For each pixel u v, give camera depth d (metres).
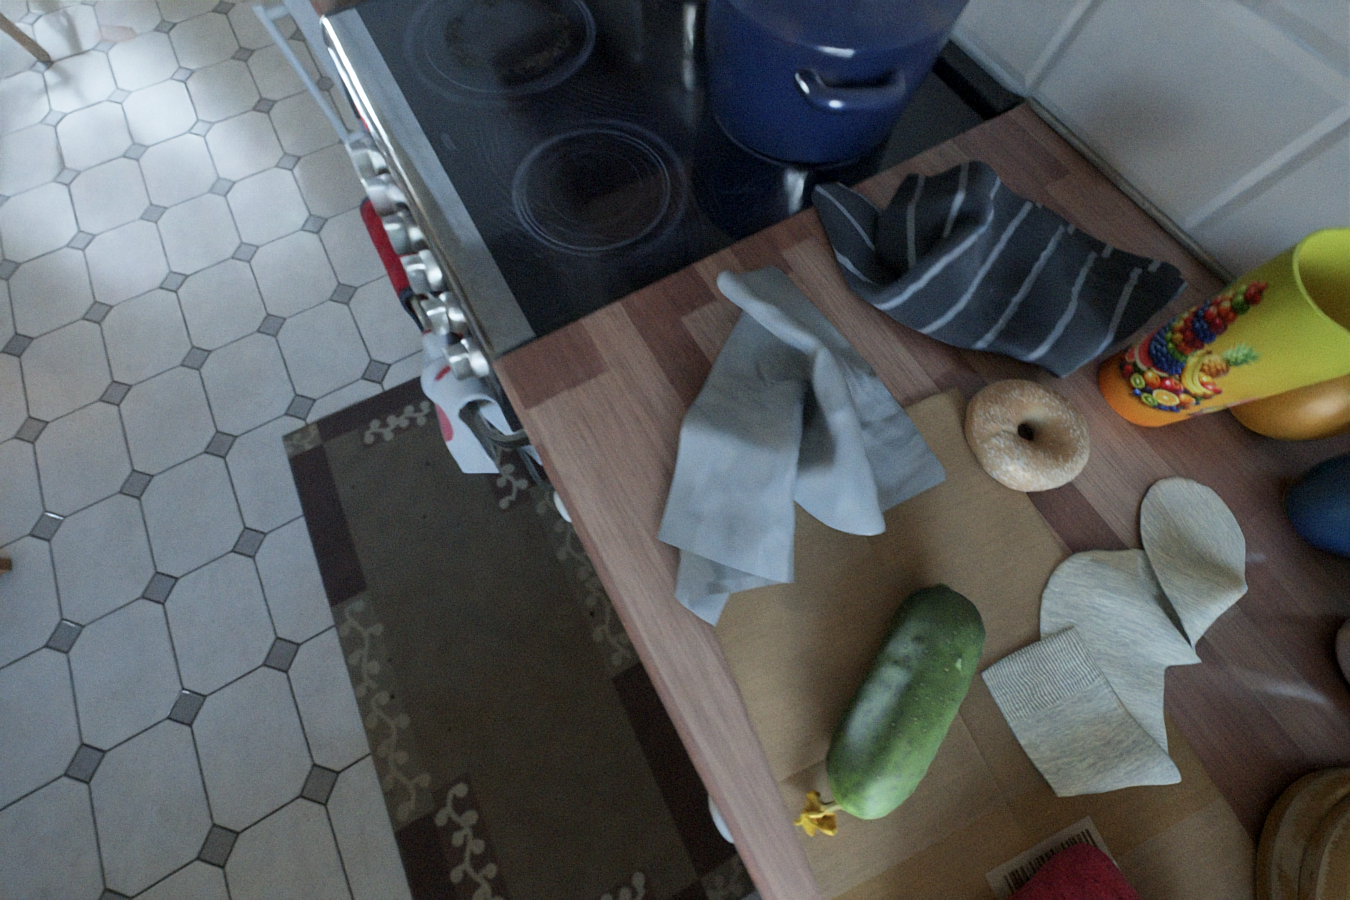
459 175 0.441
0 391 1.345
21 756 1.065
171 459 1.285
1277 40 0.320
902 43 0.346
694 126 0.463
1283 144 0.338
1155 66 0.375
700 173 0.444
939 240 0.380
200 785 1.050
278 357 1.385
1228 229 0.382
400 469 1.274
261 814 1.034
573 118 0.465
